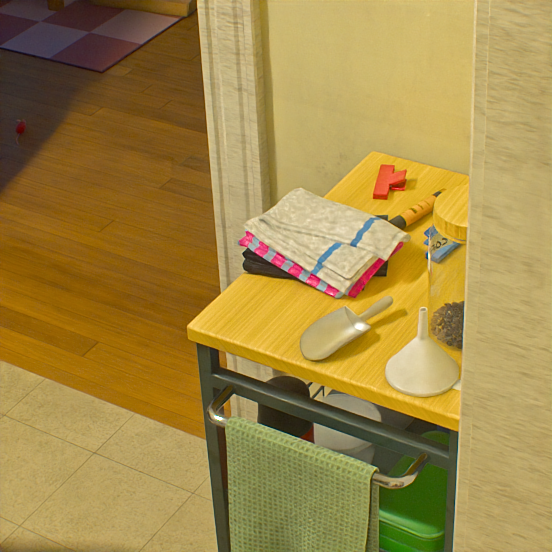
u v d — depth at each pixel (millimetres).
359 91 1983
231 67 2063
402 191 1885
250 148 2132
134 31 4226
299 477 1592
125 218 3357
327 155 2077
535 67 1135
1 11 4410
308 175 2118
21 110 3846
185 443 2680
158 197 3430
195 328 1653
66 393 2819
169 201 3412
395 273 1727
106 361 2901
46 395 2816
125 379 2849
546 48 1120
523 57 1136
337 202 1869
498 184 1217
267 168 2150
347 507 1575
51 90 3938
